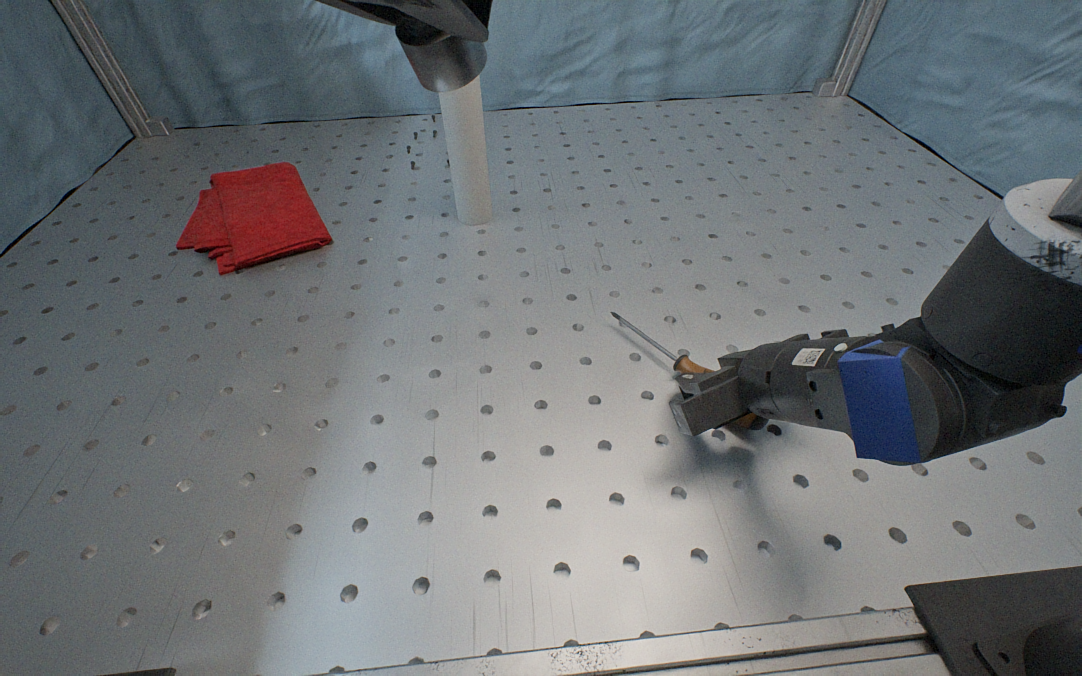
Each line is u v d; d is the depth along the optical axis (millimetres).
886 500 384
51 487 408
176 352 515
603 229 659
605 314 541
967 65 733
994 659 267
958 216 662
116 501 398
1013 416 204
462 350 508
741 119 903
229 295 584
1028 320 175
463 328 531
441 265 611
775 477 400
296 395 471
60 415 460
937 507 380
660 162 791
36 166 714
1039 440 419
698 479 400
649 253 619
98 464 423
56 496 406
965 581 299
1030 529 372
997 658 268
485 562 358
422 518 392
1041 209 169
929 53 788
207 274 608
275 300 571
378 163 810
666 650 282
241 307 563
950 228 643
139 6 792
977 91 719
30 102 705
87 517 389
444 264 612
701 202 702
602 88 954
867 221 659
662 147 829
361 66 886
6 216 665
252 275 605
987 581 299
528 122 914
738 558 356
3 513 393
